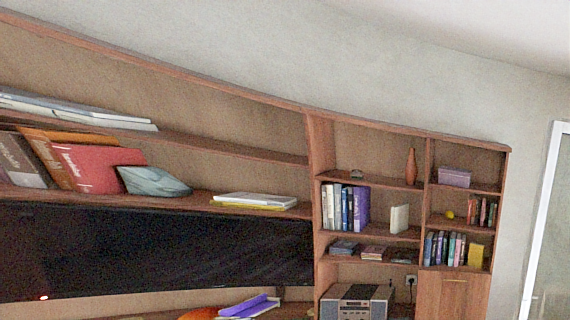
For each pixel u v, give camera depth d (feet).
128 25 6.269
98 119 5.831
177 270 6.957
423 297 7.267
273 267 7.158
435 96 6.953
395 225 6.916
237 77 6.463
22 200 6.533
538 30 4.380
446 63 6.794
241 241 6.908
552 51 5.300
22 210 6.509
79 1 6.210
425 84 6.850
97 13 6.239
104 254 6.768
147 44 6.324
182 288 7.075
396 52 6.599
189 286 7.077
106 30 6.283
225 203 6.236
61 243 6.674
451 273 7.194
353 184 6.734
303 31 6.351
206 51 6.357
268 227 6.883
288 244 7.046
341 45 6.454
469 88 7.015
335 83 6.613
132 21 6.258
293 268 7.226
